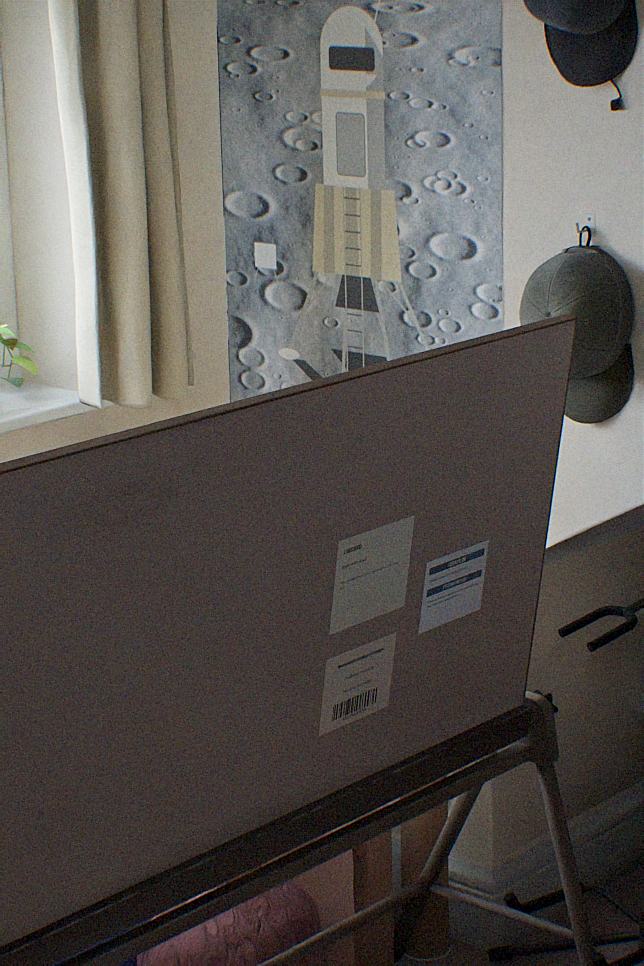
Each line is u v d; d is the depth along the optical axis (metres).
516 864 3.738
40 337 3.826
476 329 3.479
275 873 2.907
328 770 2.955
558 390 3.091
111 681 2.569
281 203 3.698
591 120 3.257
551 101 3.297
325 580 2.820
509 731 3.245
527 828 3.761
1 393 3.792
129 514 2.504
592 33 3.203
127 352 3.565
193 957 3.338
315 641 2.844
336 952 3.603
